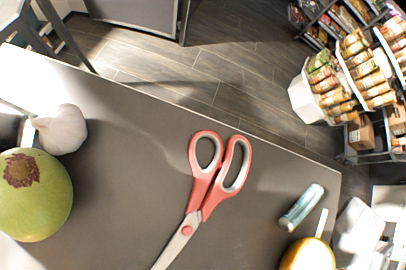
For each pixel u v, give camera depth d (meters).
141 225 0.115
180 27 1.061
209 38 1.387
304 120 1.431
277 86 1.474
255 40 1.585
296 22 1.619
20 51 0.107
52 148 0.082
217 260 0.123
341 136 1.657
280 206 0.157
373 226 0.405
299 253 0.113
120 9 0.874
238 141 0.154
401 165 1.159
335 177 0.198
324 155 1.449
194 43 1.317
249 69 1.419
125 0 0.793
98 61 1.021
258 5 1.901
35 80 0.112
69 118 0.090
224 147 0.156
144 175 0.128
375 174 1.615
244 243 0.135
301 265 0.100
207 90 1.220
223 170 0.138
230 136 0.161
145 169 0.129
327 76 0.958
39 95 0.111
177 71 1.189
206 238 0.127
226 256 0.126
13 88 0.098
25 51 0.111
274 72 1.520
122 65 1.071
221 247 0.128
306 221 0.162
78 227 0.097
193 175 0.134
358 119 1.296
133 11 0.892
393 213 1.011
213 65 1.306
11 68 0.099
